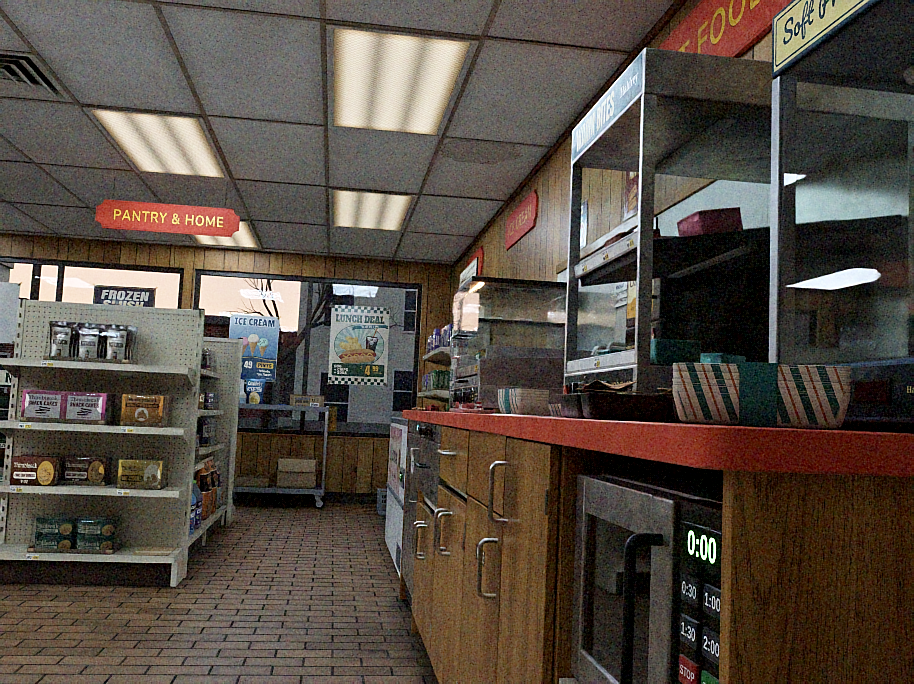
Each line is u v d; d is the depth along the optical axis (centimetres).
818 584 77.4
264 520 652.6
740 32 237.6
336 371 811.8
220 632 330.2
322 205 611.3
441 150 469.5
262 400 745.7
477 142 452.7
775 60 128.0
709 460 76.9
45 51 356.3
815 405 92.1
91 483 411.7
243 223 680.1
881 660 77.7
